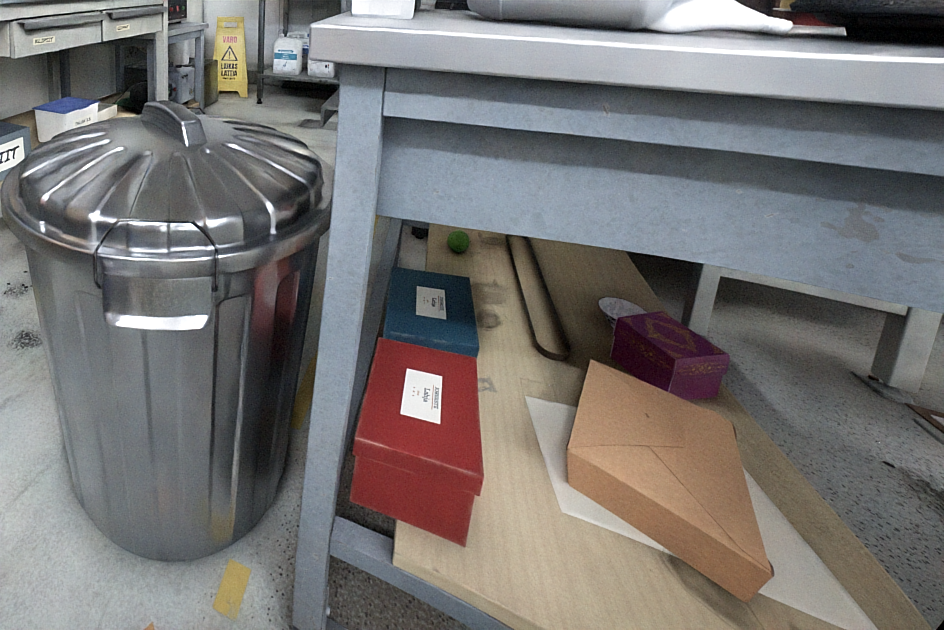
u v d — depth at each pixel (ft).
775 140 1.075
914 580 2.271
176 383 1.933
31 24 4.981
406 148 1.598
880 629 1.578
